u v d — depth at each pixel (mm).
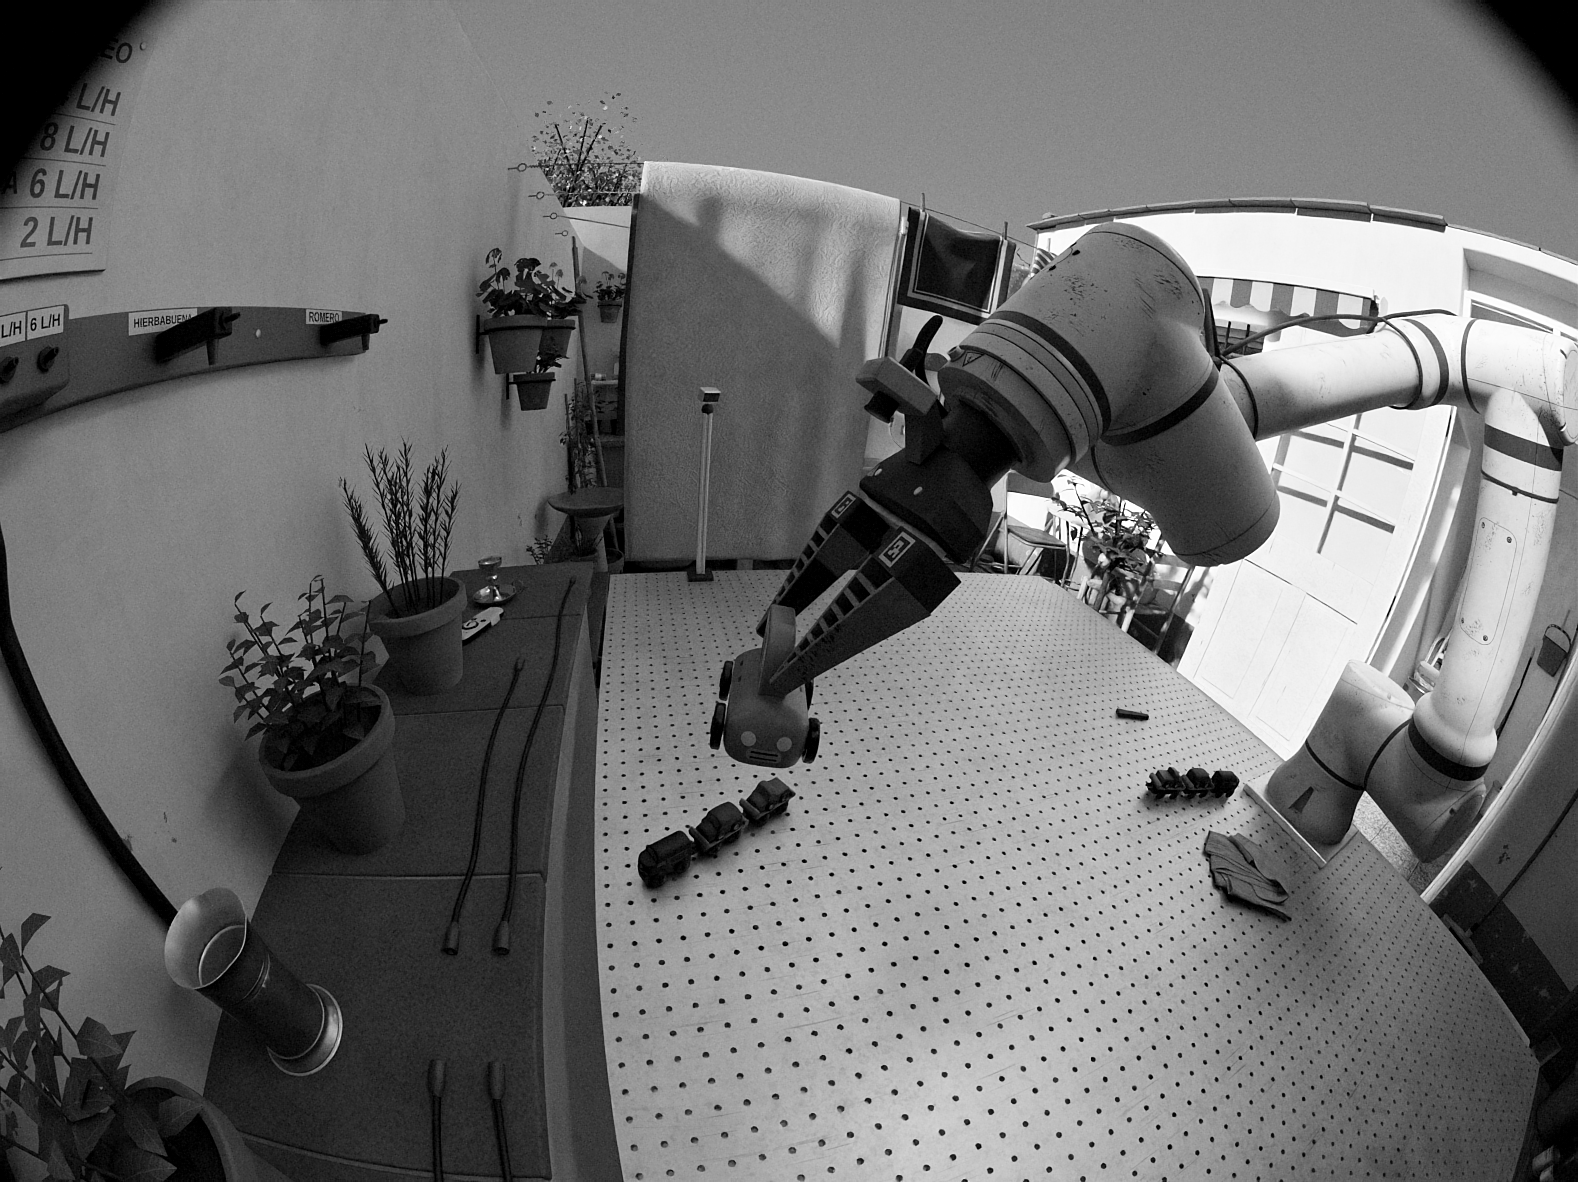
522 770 550
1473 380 215
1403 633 1952
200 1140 82
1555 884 528
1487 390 201
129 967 124
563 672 735
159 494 196
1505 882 769
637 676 875
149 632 203
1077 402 237
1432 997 355
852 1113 358
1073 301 221
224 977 161
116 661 164
